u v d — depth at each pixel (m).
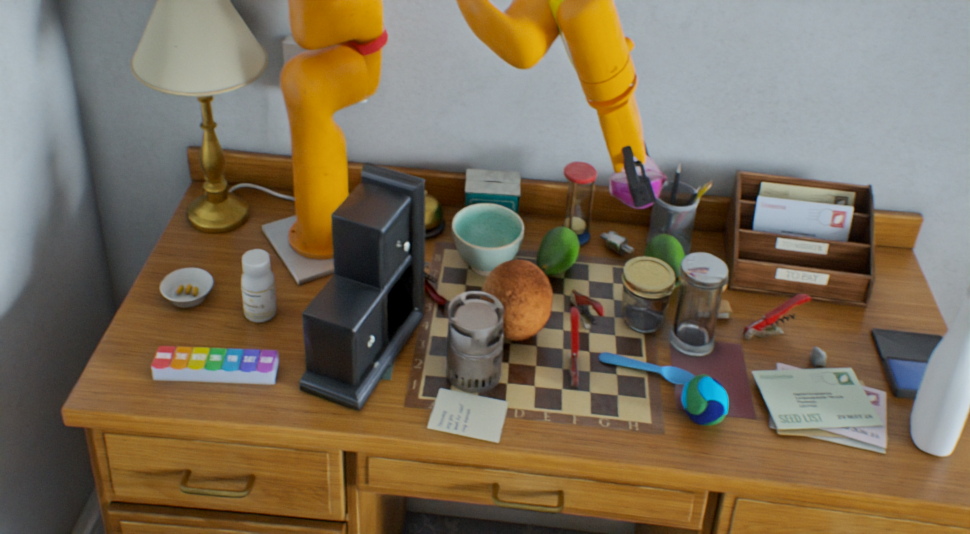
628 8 1.741
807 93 1.793
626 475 1.470
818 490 1.452
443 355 1.619
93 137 1.960
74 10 1.833
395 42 1.808
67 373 1.961
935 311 1.772
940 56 1.744
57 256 1.884
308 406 1.519
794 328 1.717
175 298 1.690
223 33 1.659
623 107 1.364
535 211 1.935
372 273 1.534
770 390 1.578
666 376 1.596
